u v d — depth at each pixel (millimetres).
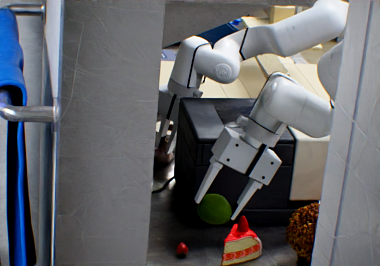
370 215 206
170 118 2400
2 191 2042
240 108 2284
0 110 1364
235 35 2392
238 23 3310
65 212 1354
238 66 2312
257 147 1939
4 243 2091
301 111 1840
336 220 227
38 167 2034
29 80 1955
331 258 231
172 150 2473
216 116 2232
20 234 1533
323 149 2171
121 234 1382
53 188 1508
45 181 1777
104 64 1278
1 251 2098
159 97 2407
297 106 1836
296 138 2157
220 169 2150
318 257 240
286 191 2199
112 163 1336
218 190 2170
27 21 1906
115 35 1265
